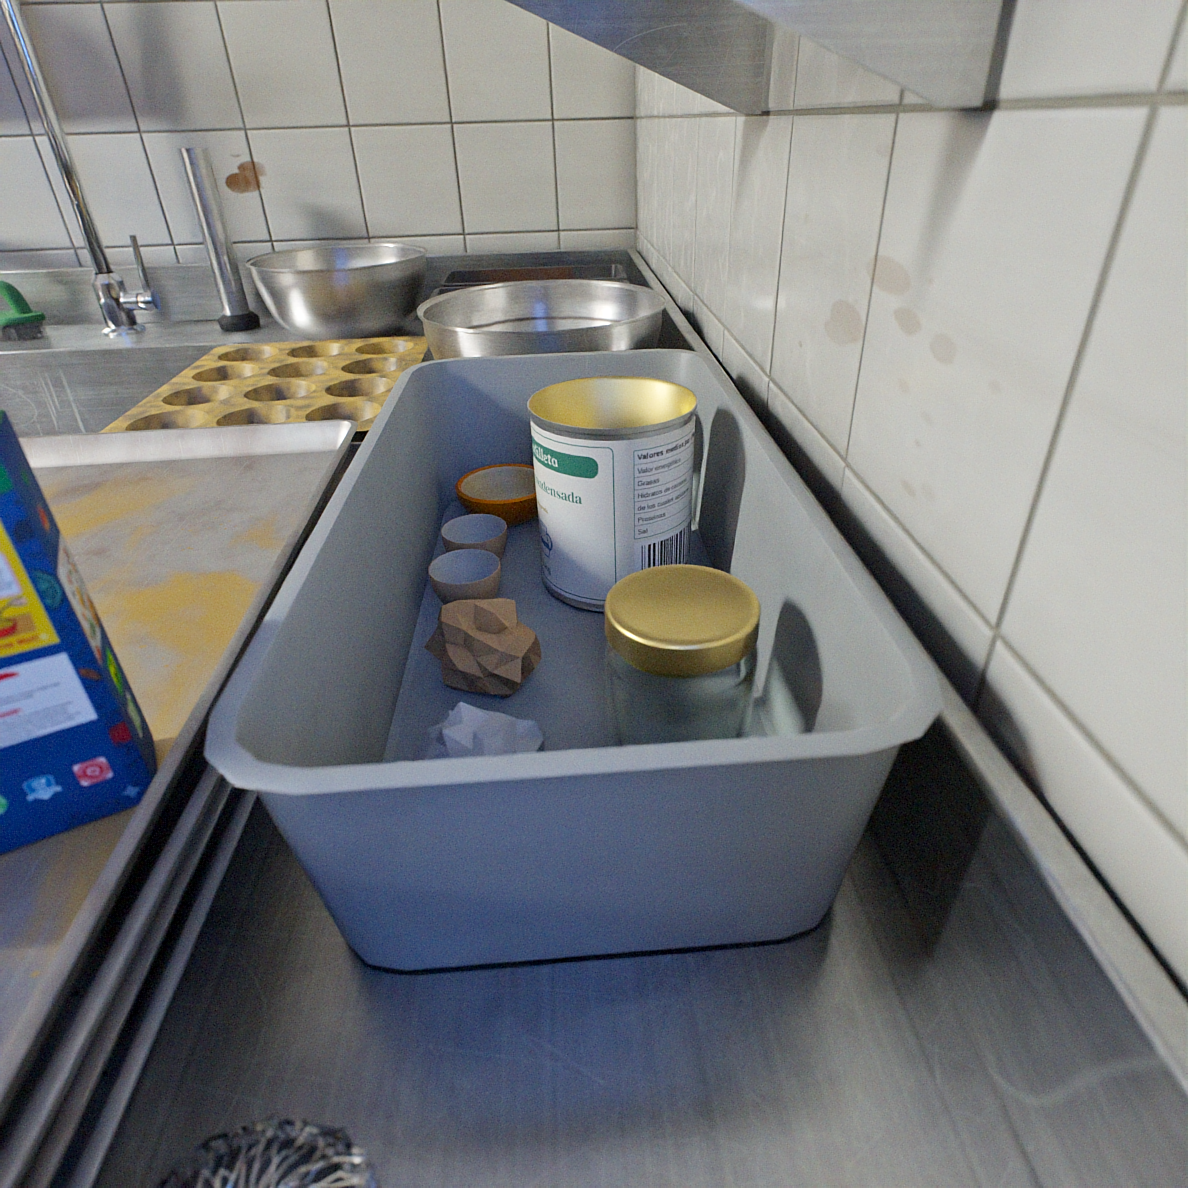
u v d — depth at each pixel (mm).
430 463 561
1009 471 240
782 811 234
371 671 361
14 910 230
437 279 1221
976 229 251
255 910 298
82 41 1046
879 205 324
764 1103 236
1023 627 238
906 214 299
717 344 662
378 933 259
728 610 312
